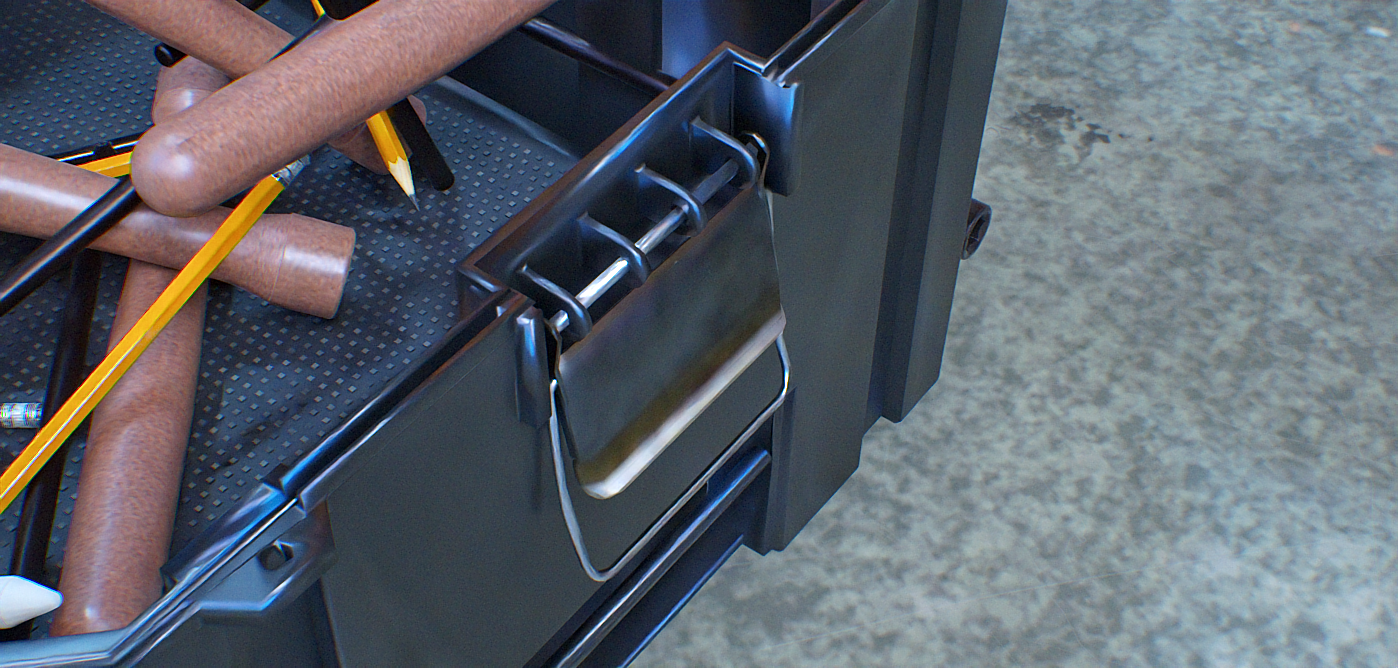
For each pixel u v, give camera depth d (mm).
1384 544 599
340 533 372
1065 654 571
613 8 649
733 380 458
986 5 517
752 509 581
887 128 501
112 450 577
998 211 700
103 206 599
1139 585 588
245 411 626
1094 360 651
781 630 577
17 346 645
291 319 654
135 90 735
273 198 603
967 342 656
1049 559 595
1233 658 570
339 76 570
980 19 519
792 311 507
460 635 436
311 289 624
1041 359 651
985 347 655
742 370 460
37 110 727
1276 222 697
